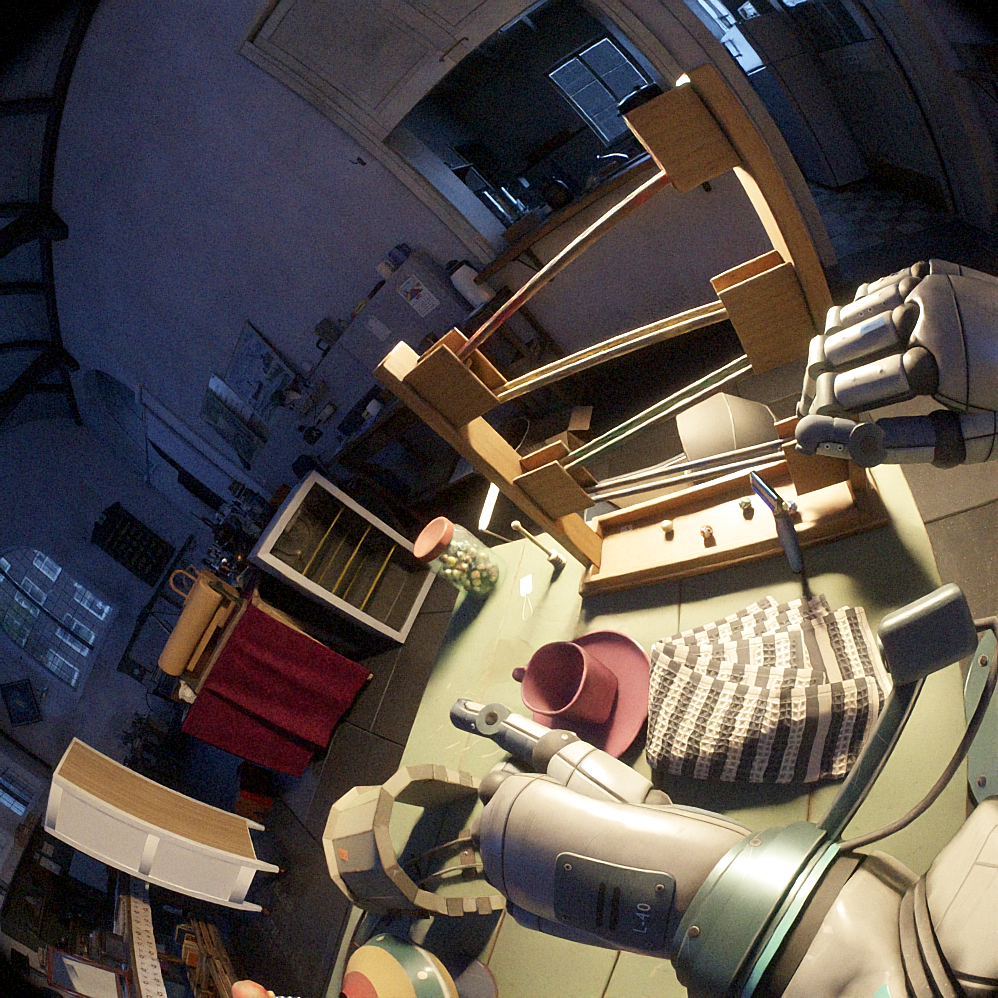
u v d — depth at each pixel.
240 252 1.848
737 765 0.249
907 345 0.090
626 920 0.075
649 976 0.168
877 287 0.112
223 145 1.234
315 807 1.536
